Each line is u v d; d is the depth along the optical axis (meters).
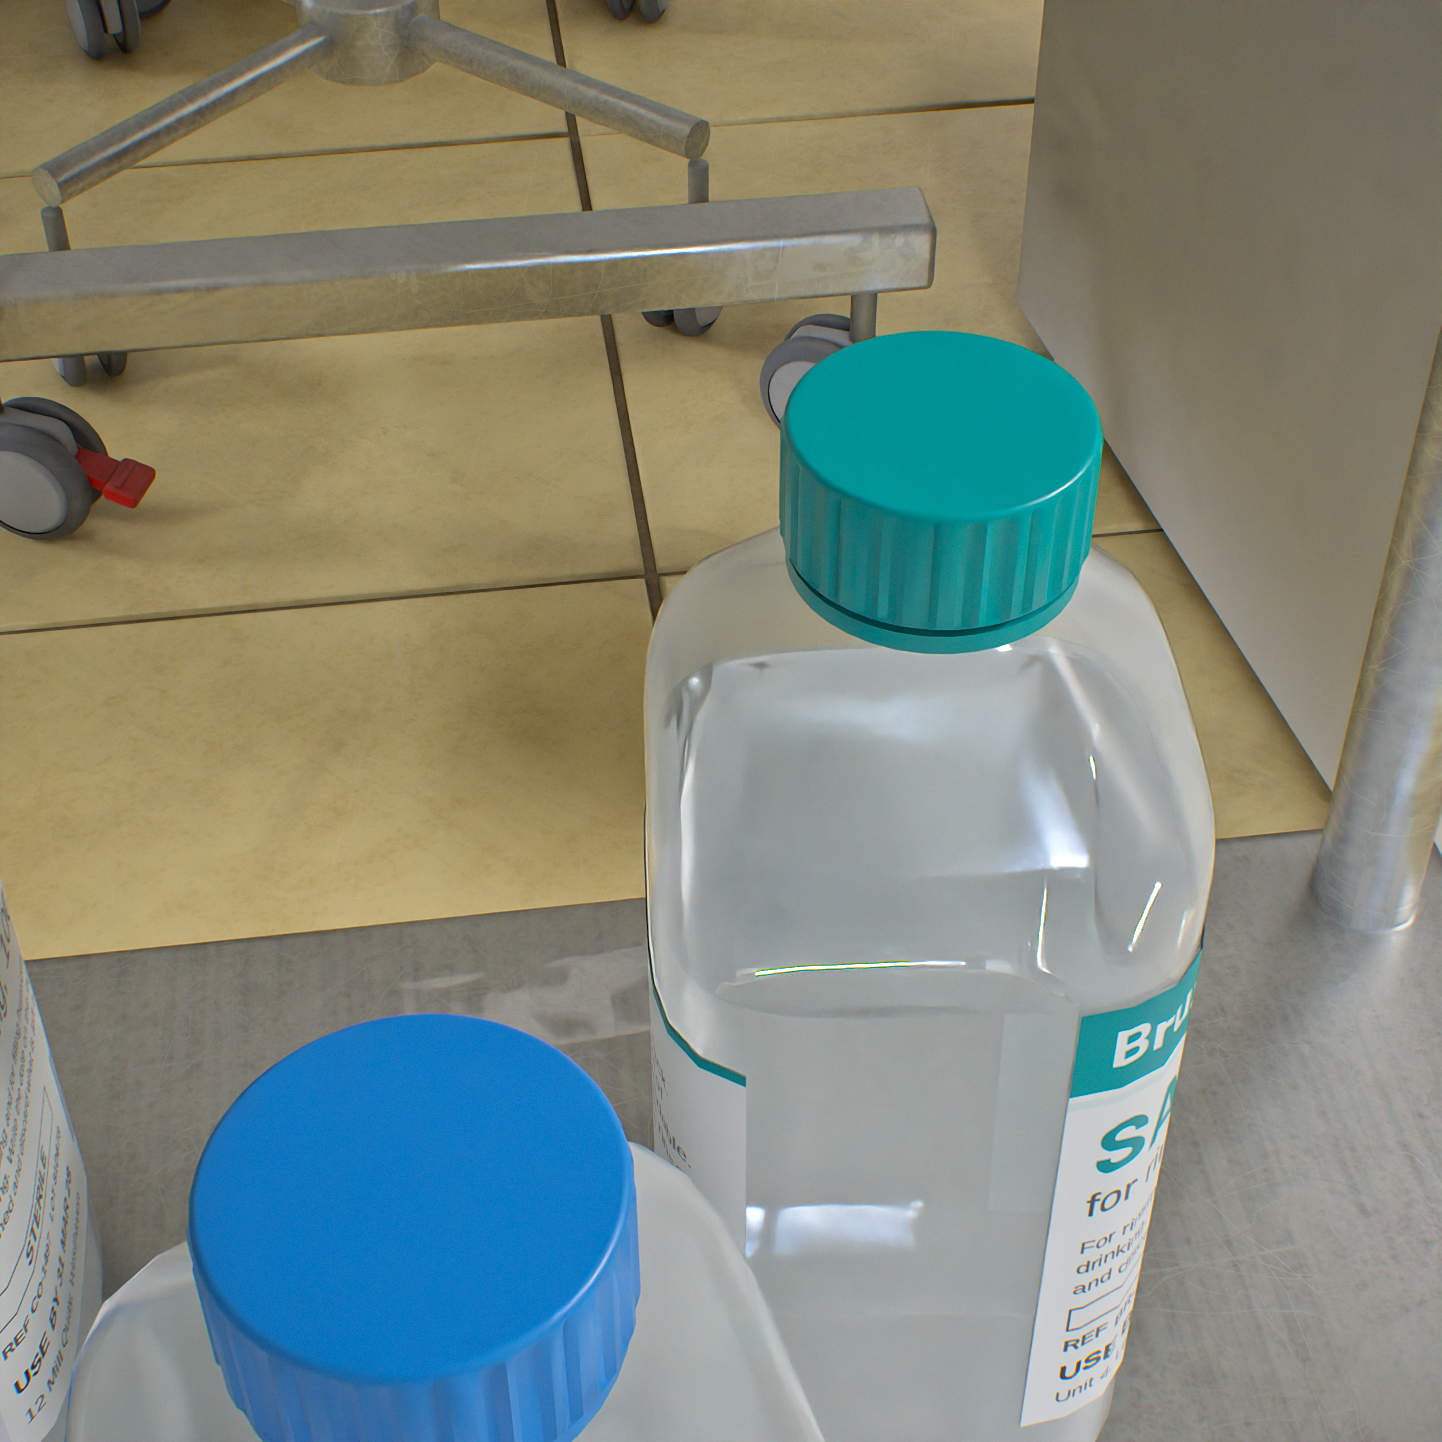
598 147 1.427
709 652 1.087
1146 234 1.082
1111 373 1.152
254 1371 0.235
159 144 1.233
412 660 1.085
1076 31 1.121
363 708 1.061
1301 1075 0.524
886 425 0.336
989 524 0.321
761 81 1.487
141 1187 0.504
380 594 1.122
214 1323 0.235
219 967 0.550
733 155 1.419
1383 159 0.859
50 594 1.121
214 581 1.128
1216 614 1.104
